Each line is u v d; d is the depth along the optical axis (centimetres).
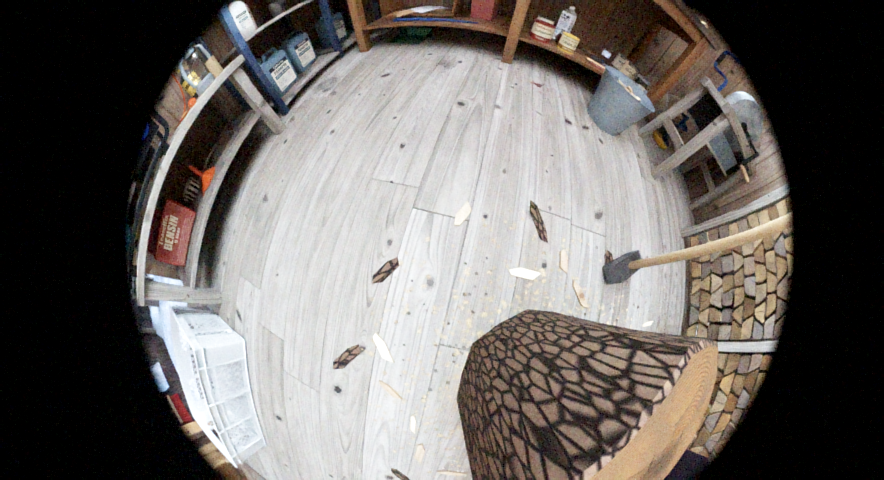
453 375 42.6
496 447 14.2
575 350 20.0
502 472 10.3
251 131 55.5
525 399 17.1
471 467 16.4
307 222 48.1
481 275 48.9
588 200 57.1
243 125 37.0
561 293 49.4
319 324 42.2
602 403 9.8
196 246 25.1
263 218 46.8
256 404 29.3
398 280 47.0
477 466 15.1
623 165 64.2
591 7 39.2
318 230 48.0
